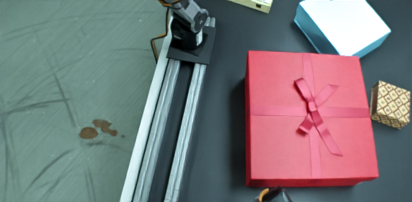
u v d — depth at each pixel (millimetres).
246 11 980
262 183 707
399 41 927
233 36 940
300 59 754
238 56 910
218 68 895
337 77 731
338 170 636
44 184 1537
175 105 850
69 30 1956
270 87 724
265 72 741
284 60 754
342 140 664
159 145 792
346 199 729
